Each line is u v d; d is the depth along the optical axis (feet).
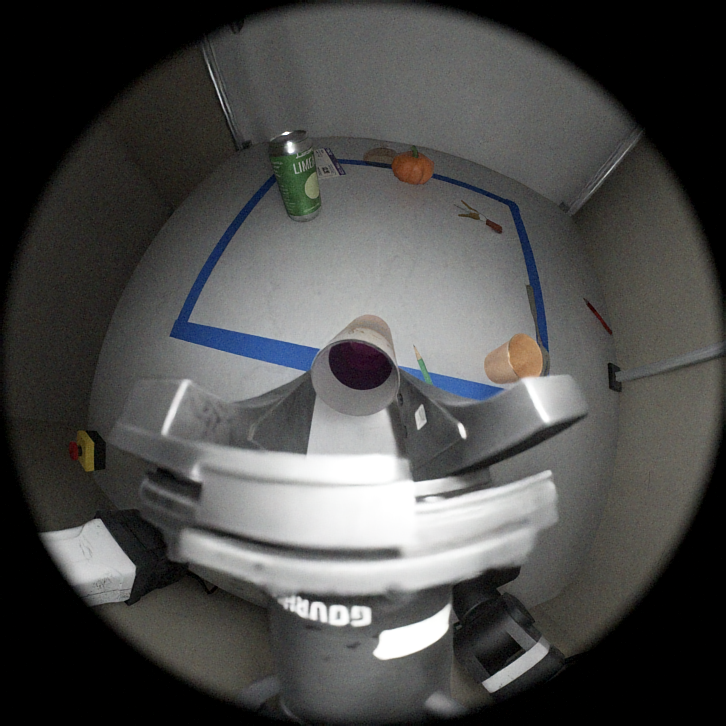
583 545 0.570
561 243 1.117
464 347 0.866
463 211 1.094
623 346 0.965
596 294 1.015
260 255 0.967
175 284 0.935
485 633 0.211
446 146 1.293
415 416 0.331
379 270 0.946
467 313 0.905
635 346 0.826
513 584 0.562
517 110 0.622
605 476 0.688
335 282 0.926
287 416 0.277
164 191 2.108
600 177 0.653
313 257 0.961
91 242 1.178
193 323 0.873
